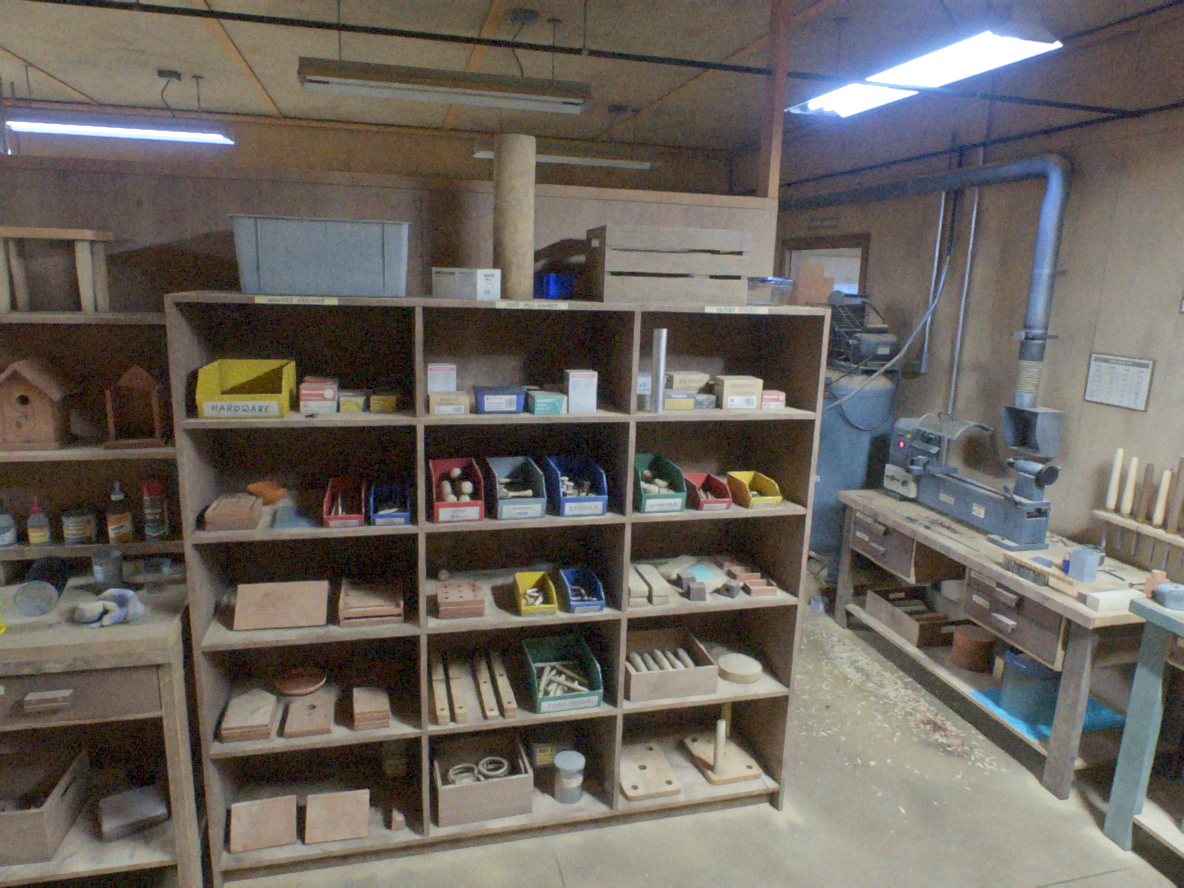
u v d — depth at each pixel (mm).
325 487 2540
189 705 2589
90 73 4600
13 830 2084
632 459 2320
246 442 2450
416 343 2094
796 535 2574
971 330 4018
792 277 5910
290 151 5886
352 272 2076
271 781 2651
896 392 4348
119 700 2017
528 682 2559
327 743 2270
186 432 2034
